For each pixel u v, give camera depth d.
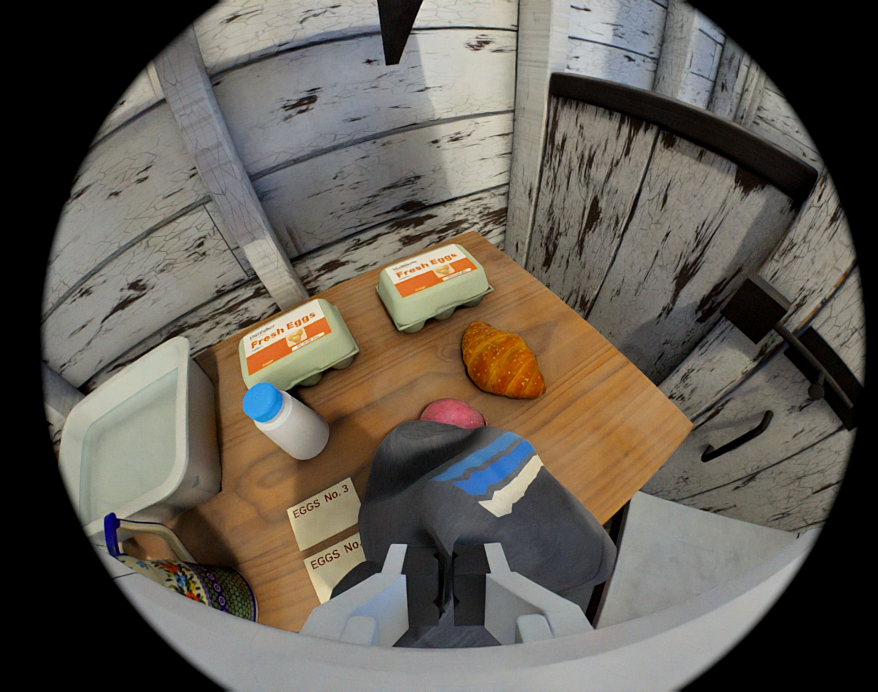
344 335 0.354
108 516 0.132
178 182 0.318
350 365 0.394
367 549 0.156
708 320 0.399
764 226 0.260
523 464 0.179
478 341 0.352
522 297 0.457
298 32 0.268
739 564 0.246
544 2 0.317
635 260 0.485
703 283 0.383
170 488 0.204
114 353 0.393
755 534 0.264
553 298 0.453
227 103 0.288
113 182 0.246
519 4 0.352
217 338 0.535
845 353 0.186
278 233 0.477
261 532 0.261
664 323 0.485
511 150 0.613
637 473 0.283
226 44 0.226
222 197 0.312
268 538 0.258
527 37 0.393
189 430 0.265
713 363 0.391
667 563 0.274
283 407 0.262
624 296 0.546
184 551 0.196
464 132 0.527
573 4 0.382
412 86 0.414
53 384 0.286
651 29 0.477
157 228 0.345
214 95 0.261
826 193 0.152
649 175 0.381
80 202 0.219
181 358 0.303
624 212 0.455
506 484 0.137
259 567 0.237
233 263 0.461
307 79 0.327
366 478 0.301
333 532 0.264
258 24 0.230
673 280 0.432
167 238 0.358
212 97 0.246
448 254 0.421
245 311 0.538
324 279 0.600
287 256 0.509
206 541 0.248
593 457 0.300
